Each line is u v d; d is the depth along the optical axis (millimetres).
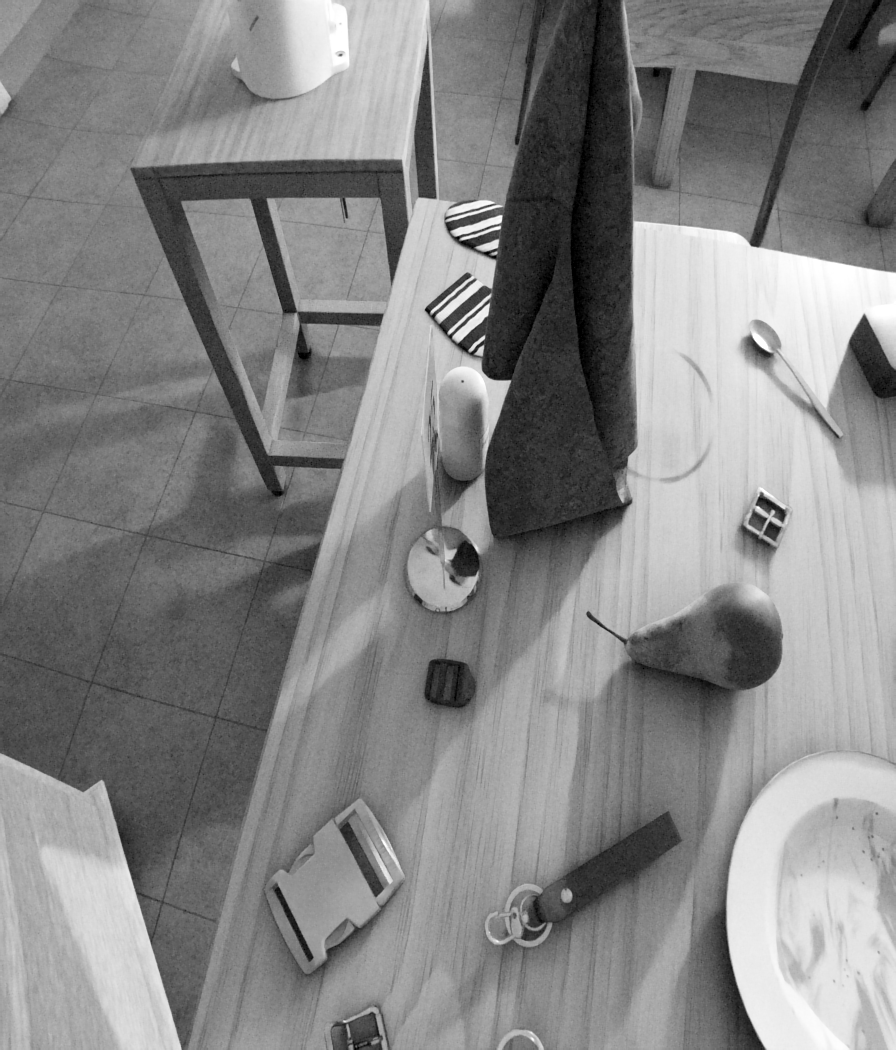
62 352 1712
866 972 422
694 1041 414
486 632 538
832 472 586
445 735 505
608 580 552
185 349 1691
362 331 1690
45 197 1993
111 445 1575
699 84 2085
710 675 483
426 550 561
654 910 449
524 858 467
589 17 305
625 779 486
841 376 631
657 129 1987
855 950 427
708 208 1831
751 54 950
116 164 2042
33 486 1537
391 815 482
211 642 1356
